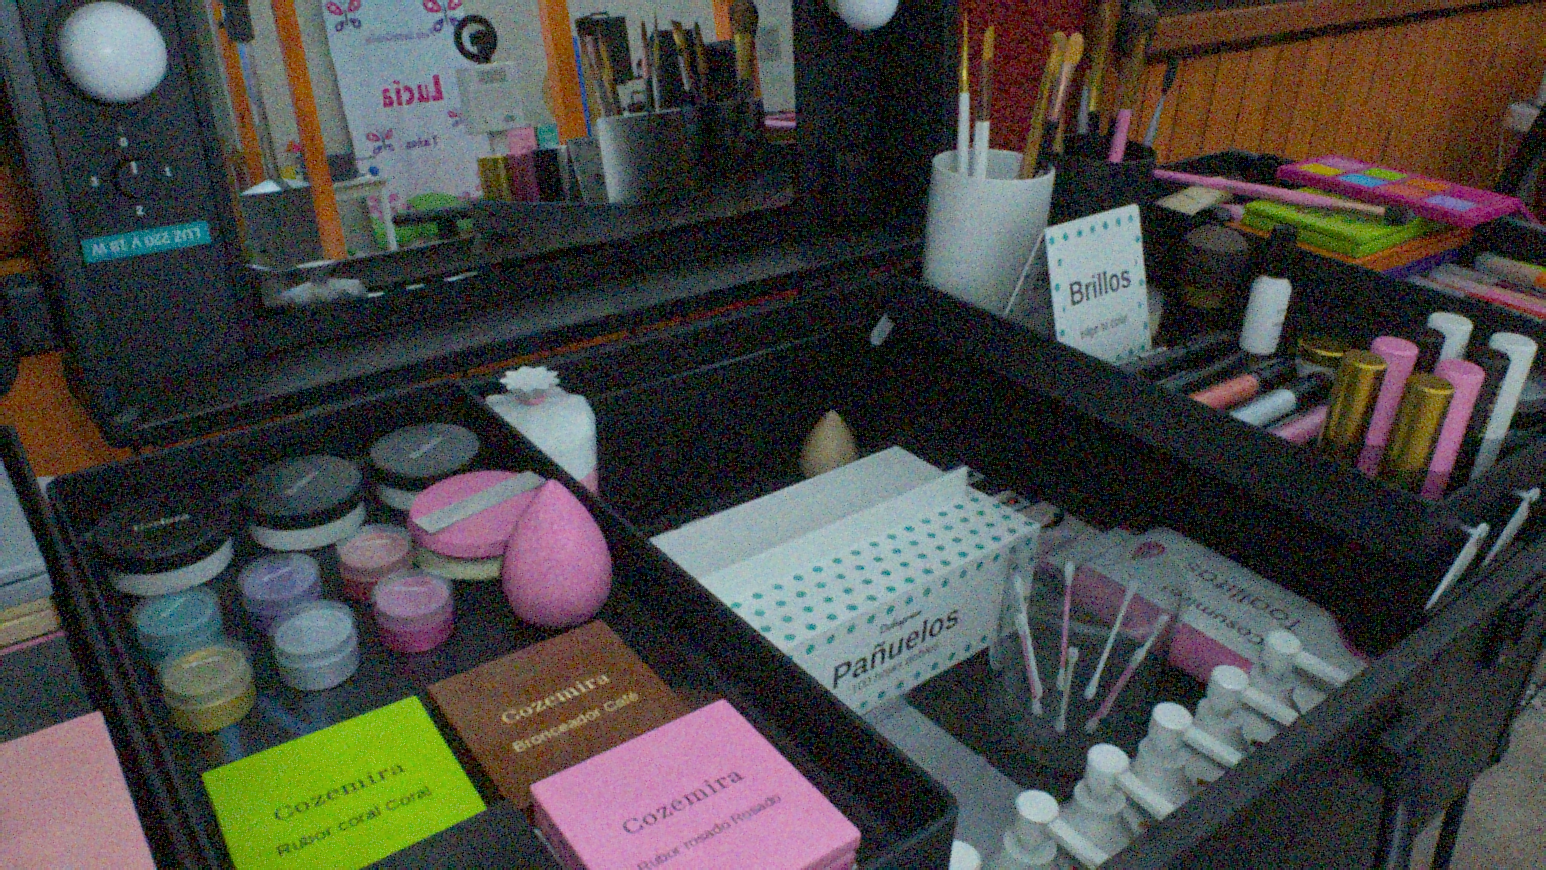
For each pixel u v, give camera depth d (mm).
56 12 557
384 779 354
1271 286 689
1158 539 724
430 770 358
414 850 311
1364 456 554
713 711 364
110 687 322
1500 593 505
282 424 524
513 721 379
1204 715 509
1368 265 711
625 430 671
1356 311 687
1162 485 772
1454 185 782
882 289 829
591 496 476
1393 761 453
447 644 437
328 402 619
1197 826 380
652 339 719
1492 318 627
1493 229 777
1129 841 466
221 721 391
